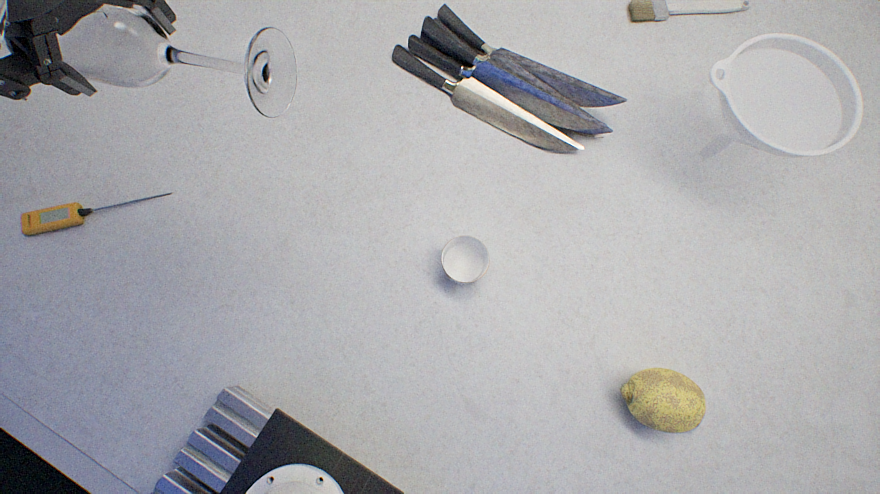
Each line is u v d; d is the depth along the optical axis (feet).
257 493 1.507
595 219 2.002
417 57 2.188
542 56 2.215
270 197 1.975
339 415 1.752
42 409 1.720
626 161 2.082
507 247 1.954
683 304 1.916
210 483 1.557
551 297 1.904
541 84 2.033
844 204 2.065
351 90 2.127
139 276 1.865
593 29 2.268
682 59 2.240
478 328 1.859
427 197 2.001
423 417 1.762
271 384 1.773
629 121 2.138
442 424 1.757
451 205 1.995
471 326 1.860
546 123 2.119
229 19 2.206
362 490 1.550
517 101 2.065
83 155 1.994
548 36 2.247
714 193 2.056
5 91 0.813
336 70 2.153
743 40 2.283
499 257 1.941
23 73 0.835
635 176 2.064
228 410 1.641
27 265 1.860
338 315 1.852
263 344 1.812
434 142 2.072
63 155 1.991
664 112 2.157
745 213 2.036
